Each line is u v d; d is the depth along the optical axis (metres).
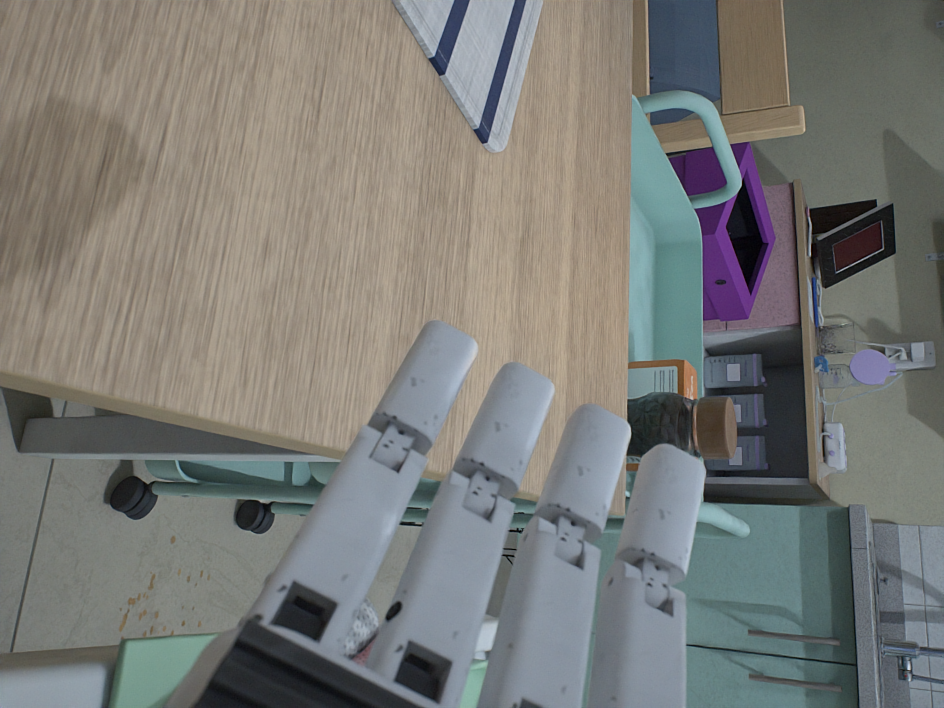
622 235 0.593
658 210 0.944
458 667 0.110
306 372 0.255
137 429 0.750
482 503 0.140
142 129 0.203
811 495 1.869
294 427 0.248
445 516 0.131
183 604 1.043
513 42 0.422
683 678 0.127
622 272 0.586
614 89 0.604
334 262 0.273
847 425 1.975
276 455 0.644
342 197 0.280
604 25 0.593
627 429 0.161
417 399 0.147
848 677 1.350
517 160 0.424
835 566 1.412
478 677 0.338
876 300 2.025
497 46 0.403
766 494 1.923
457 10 0.365
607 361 0.538
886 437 1.920
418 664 0.118
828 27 2.317
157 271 0.205
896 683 1.747
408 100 0.326
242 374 0.230
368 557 0.118
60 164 0.182
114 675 0.172
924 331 1.943
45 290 0.176
